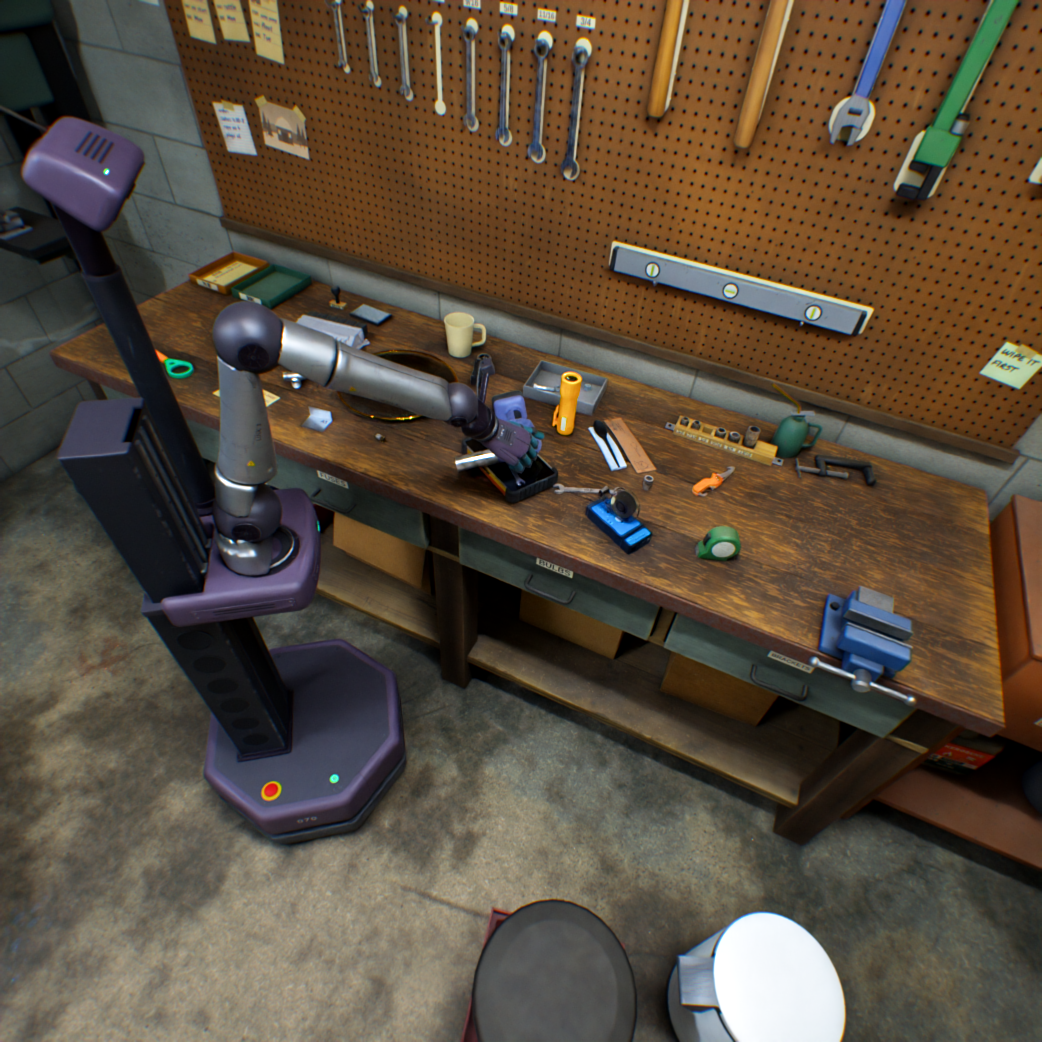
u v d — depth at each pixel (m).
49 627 2.132
